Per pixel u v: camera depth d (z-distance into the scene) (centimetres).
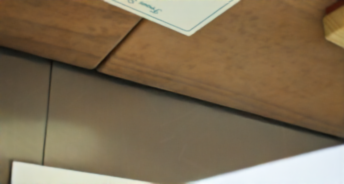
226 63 46.5
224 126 51.9
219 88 49.7
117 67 46.9
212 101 51.5
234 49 45.0
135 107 48.4
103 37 43.6
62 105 45.4
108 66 46.8
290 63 46.6
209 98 51.1
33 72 45.3
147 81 48.7
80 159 44.4
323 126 55.6
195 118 50.8
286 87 49.7
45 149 43.4
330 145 57.1
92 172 44.4
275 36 43.6
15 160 42.0
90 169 44.4
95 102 46.8
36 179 41.8
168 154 48.1
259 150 52.7
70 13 41.2
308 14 41.5
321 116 53.9
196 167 48.9
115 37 43.6
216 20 41.9
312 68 47.2
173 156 48.3
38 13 41.2
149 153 47.3
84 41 44.0
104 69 47.1
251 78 48.4
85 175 43.7
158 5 40.1
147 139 47.8
